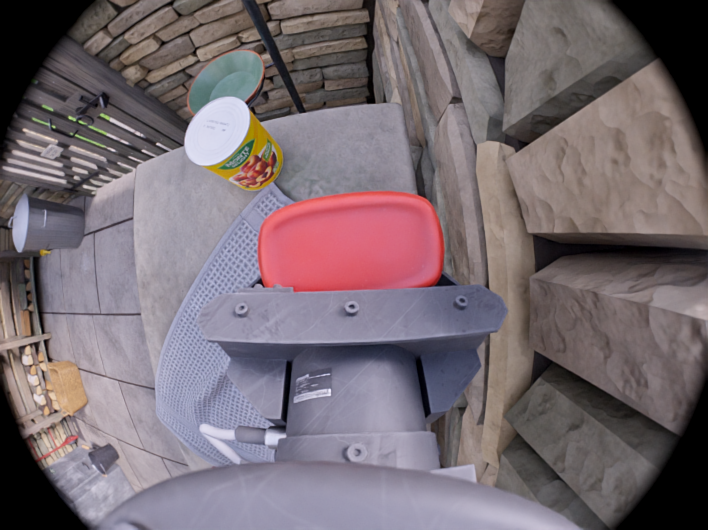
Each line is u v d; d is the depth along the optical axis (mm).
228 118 196
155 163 310
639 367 53
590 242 102
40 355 1136
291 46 628
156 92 645
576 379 116
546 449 104
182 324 308
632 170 51
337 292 87
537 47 93
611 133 57
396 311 80
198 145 199
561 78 84
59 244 1006
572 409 99
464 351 101
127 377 1201
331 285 98
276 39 584
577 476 72
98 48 327
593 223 79
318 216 96
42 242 854
